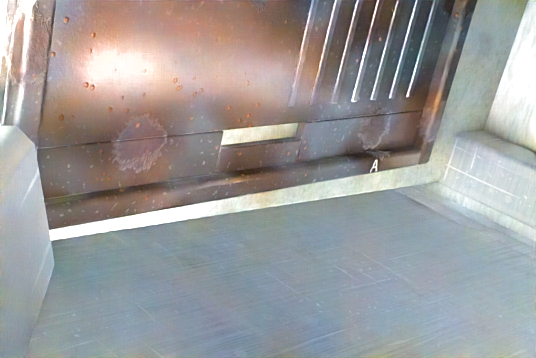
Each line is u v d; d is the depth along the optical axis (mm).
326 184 533
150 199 412
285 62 455
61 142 375
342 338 445
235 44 425
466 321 498
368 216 618
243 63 433
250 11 423
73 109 373
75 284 432
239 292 464
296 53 458
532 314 529
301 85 471
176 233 515
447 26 546
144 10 379
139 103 397
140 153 409
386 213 633
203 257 493
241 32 424
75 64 365
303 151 494
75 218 385
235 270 488
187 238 512
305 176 489
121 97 388
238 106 443
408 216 638
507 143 623
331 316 464
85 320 404
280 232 553
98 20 365
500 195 598
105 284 439
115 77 382
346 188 549
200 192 434
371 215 621
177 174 431
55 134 372
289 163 486
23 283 98
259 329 433
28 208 100
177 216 452
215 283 467
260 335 428
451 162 620
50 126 368
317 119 492
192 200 432
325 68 479
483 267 580
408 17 514
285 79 460
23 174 98
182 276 466
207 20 406
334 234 572
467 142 611
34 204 102
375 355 437
